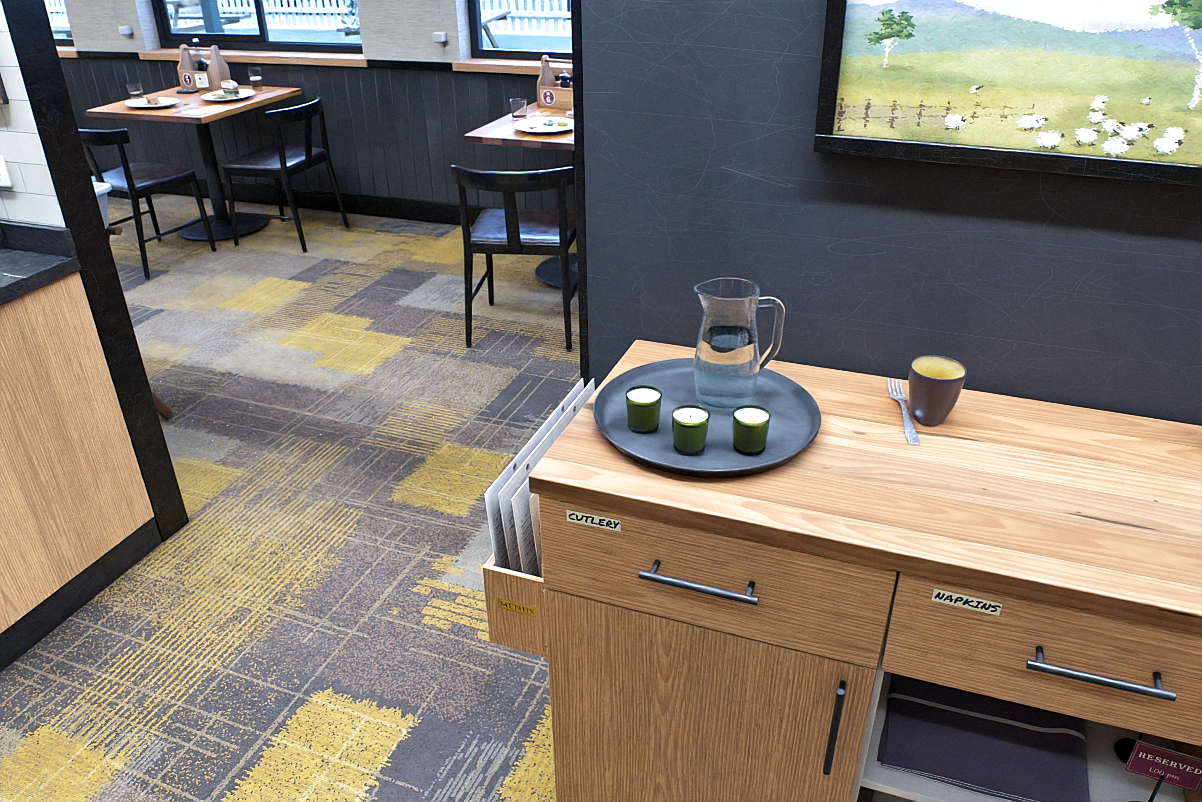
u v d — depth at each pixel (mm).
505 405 3322
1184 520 1189
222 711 2074
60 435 2237
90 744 1989
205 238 4991
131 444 2458
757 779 1456
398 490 2854
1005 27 1251
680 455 1344
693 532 1265
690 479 1297
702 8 1398
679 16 1416
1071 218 1344
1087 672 1138
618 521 1305
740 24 1389
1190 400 1401
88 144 4236
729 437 1386
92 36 5502
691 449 1335
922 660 1224
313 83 5085
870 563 1168
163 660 2217
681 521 1250
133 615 2360
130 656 2229
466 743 1990
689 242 1590
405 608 2377
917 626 1201
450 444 3091
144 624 2330
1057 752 1446
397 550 2590
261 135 5386
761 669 1339
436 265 4604
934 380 1353
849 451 1355
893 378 1556
